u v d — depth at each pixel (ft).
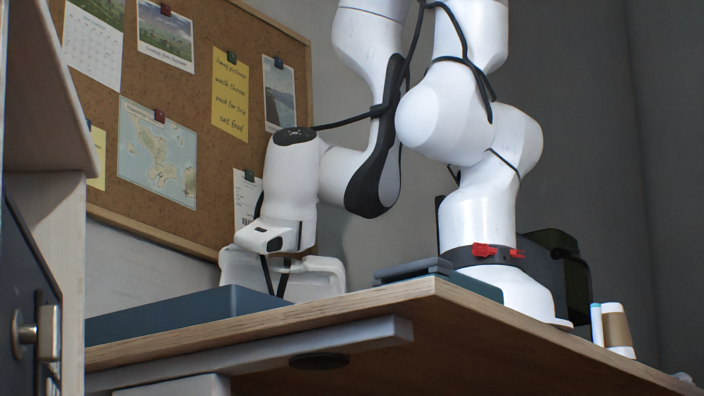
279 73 10.063
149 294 8.630
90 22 8.605
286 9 10.387
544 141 13.316
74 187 5.066
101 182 8.406
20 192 5.057
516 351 7.486
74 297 4.952
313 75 10.495
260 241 8.293
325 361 7.031
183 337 7.161
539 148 8.206
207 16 9.543
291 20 10.410
